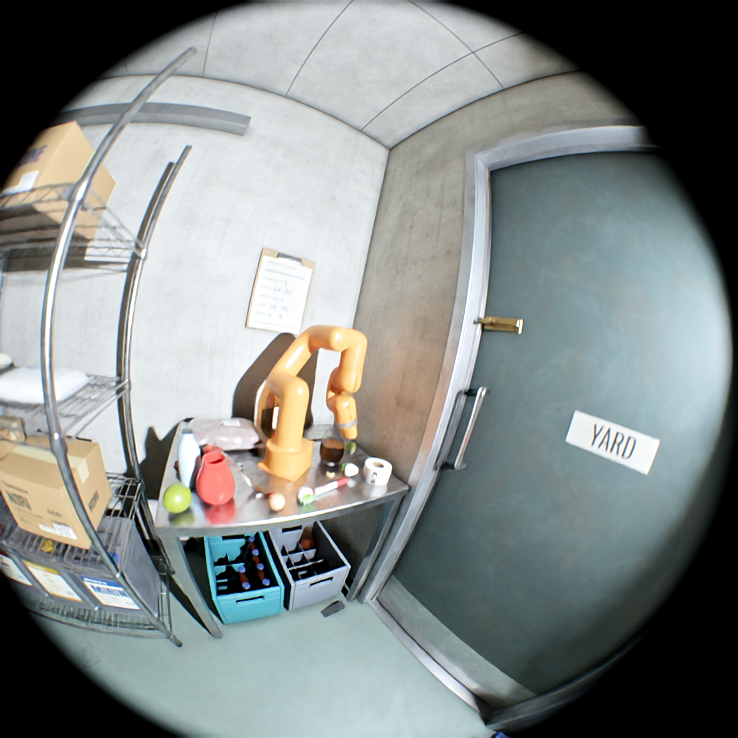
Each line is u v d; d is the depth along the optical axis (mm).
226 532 369
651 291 172
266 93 449
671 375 146
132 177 369
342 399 736
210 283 688
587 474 306
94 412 526
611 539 200
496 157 419
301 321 902
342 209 858
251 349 835
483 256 551
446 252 613
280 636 531
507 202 472
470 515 555
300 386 586
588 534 257
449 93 371
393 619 686
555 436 395
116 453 598
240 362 824
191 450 426
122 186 362
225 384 812
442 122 534
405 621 630
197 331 708
